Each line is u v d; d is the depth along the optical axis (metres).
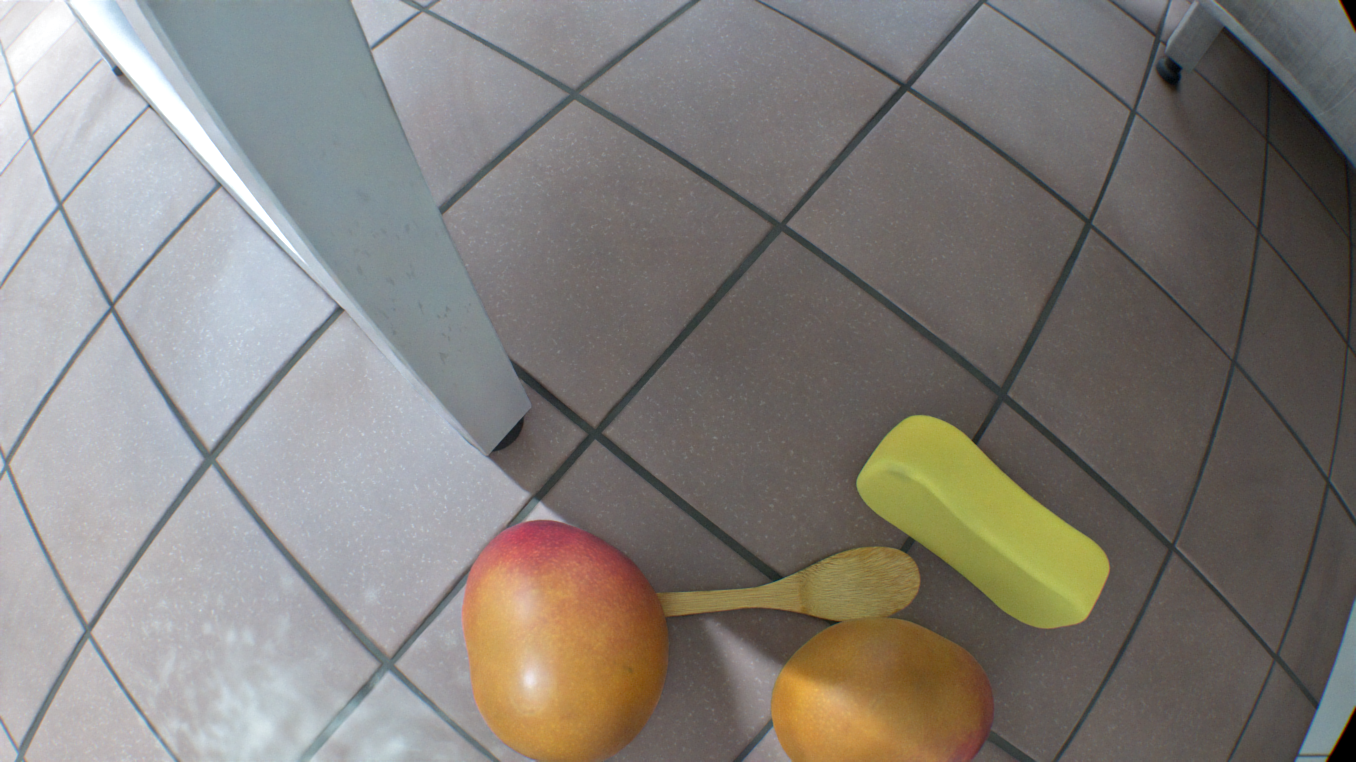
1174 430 0.463
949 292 0.500
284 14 0.126
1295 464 0.449
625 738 0.304
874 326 0.490
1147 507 0.441
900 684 0.291
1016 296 0.501
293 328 0.486
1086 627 0.413
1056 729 0.387
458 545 0.435
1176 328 0.495
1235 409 0.469
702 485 0.451
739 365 0.479
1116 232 0.525
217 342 0.481
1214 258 0.522
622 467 0.454
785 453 0.458
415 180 0.211
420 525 0.439
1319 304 0.514
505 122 0.549
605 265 0.504
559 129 0.547
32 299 0.498
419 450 0.456
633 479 0.452
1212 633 0.402
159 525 0.432
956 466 0.365
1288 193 0.566
